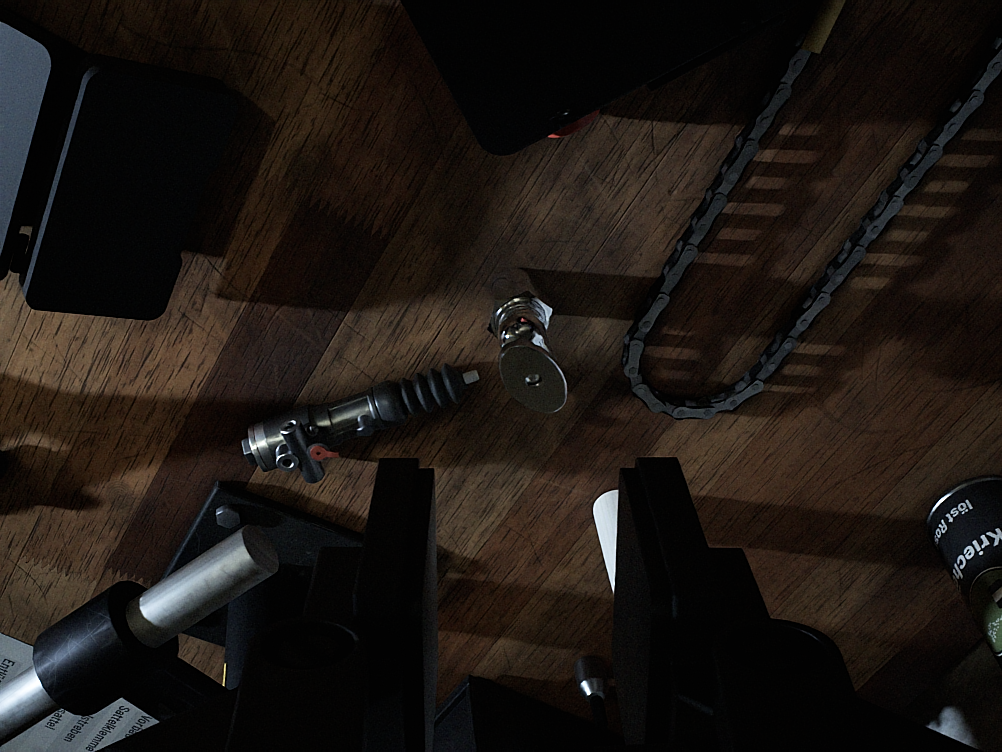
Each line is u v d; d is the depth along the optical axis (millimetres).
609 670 746
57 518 661
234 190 554
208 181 551
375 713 132
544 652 735
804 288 595
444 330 601
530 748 719
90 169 506
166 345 600
